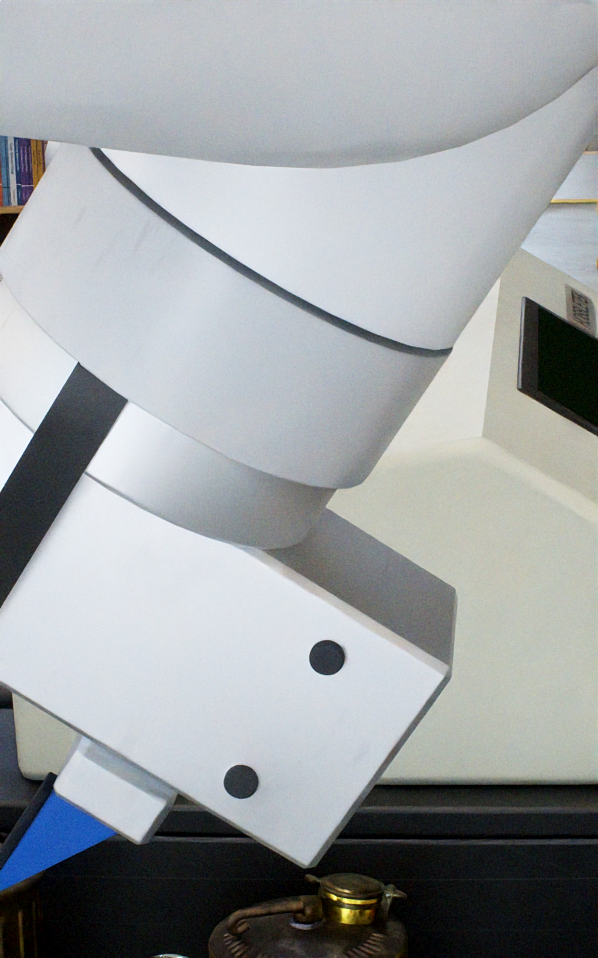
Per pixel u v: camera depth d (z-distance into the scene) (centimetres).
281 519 36.1
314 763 37.4
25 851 40.0
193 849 62.6
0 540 35.8
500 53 24.5
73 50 21.3
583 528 60.1
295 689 37.0
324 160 25.0
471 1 23.6
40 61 21.2
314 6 22.4
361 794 37.5
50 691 37.4
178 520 35.1
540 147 33.6
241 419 34.1
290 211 32.9
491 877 61.8
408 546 60.8
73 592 36.8
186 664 37.0
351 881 56.2
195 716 37.3
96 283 33.9
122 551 36.5
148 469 34.6
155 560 36.5
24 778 64.6
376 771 37.3
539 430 64.7
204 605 36.7
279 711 37.1
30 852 40.0
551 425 66.2
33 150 668.5
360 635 36.6
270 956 54.4
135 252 33.6
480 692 61.6
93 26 21.1
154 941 63.5
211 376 33.7
